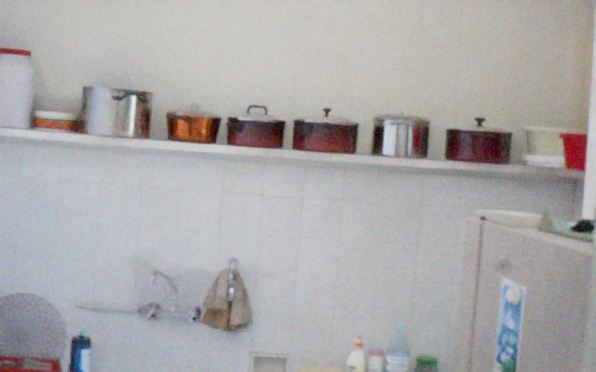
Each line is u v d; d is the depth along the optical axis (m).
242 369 3.876
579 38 4.053
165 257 3.884
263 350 3.886
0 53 3.686
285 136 3.950
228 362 3.875
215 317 3.785
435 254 3.954
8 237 3.849
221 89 3.945
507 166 3.739
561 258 1.366
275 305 3.900
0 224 3.850
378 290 3.931
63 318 3.843
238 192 3.918
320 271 3.920
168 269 3.882
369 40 3.994
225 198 3.913
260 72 3.959
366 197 3.949
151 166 3.902
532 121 4.019
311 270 3.918
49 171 3.875
